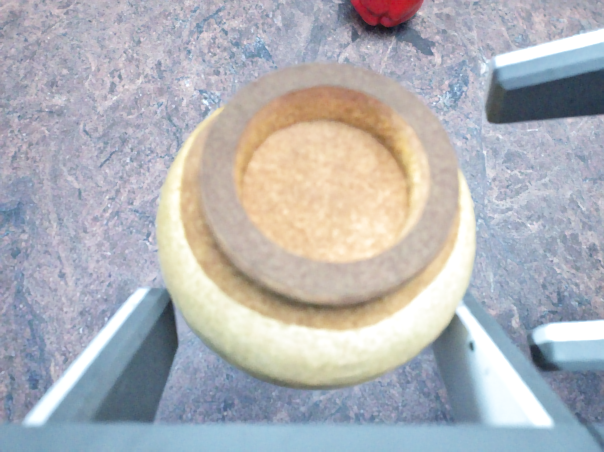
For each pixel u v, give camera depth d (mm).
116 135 357
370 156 98
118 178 345
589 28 442
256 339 87
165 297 115
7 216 328
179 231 93
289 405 303
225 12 407
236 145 84
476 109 397
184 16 401
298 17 413
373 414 306
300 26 409
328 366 88
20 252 320
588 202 377
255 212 91
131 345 93
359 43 409
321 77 91
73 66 374
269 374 93
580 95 112
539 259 355
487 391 87
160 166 352
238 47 396
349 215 92
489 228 360
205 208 80
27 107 358
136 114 365
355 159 97
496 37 427
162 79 378
